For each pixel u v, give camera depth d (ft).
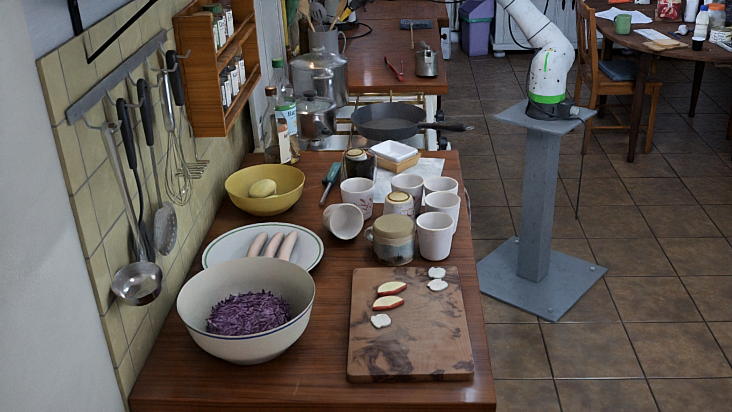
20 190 2.966
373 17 11.889
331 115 7.249
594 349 8.793
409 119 7.604
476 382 4.003
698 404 7.862
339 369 4.148
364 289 4.760
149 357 4.305
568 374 8.414
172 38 4.849
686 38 12.168
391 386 4.003
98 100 3.632
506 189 12.761
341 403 3.913
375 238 5.081
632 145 13.376
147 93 4.080
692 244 10.859
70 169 3.364
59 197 3.306
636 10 14.009
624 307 9.526
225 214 5.903
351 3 9.731
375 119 7.668
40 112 3.135
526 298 9.741
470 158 14.002
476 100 16.936
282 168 6.148
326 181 6.321
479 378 4.031
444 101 16.956
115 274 3.871
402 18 11.756
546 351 8.814
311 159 6.822
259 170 6.162
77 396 3.452
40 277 3.122
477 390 3.945
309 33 9.255
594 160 13.703
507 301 9.700
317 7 8.778
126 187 3.652
